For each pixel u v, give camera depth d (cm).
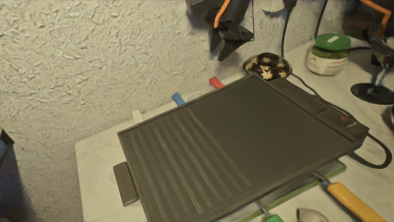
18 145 59.2
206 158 39.8
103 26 50.1
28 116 55.7
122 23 51.2
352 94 54.5
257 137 40.9
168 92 66.9
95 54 53.0
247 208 37.6
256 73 58.7
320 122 40.3
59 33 47.8
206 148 41.4
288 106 44.6
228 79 69.0
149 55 58.0
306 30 73.1
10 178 64.2
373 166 39.9
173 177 38.6
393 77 55.8
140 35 54.2
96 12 48.0
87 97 58.5
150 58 58.6
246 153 39.0
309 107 42.8
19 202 70.6
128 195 37.5
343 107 52.2
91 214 46.1
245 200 32.7
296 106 44.2
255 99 48.1
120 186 39.1
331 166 39.8
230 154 39.5
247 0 43.6
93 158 57.3
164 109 65.3
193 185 36.7
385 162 40.8
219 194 34.7
